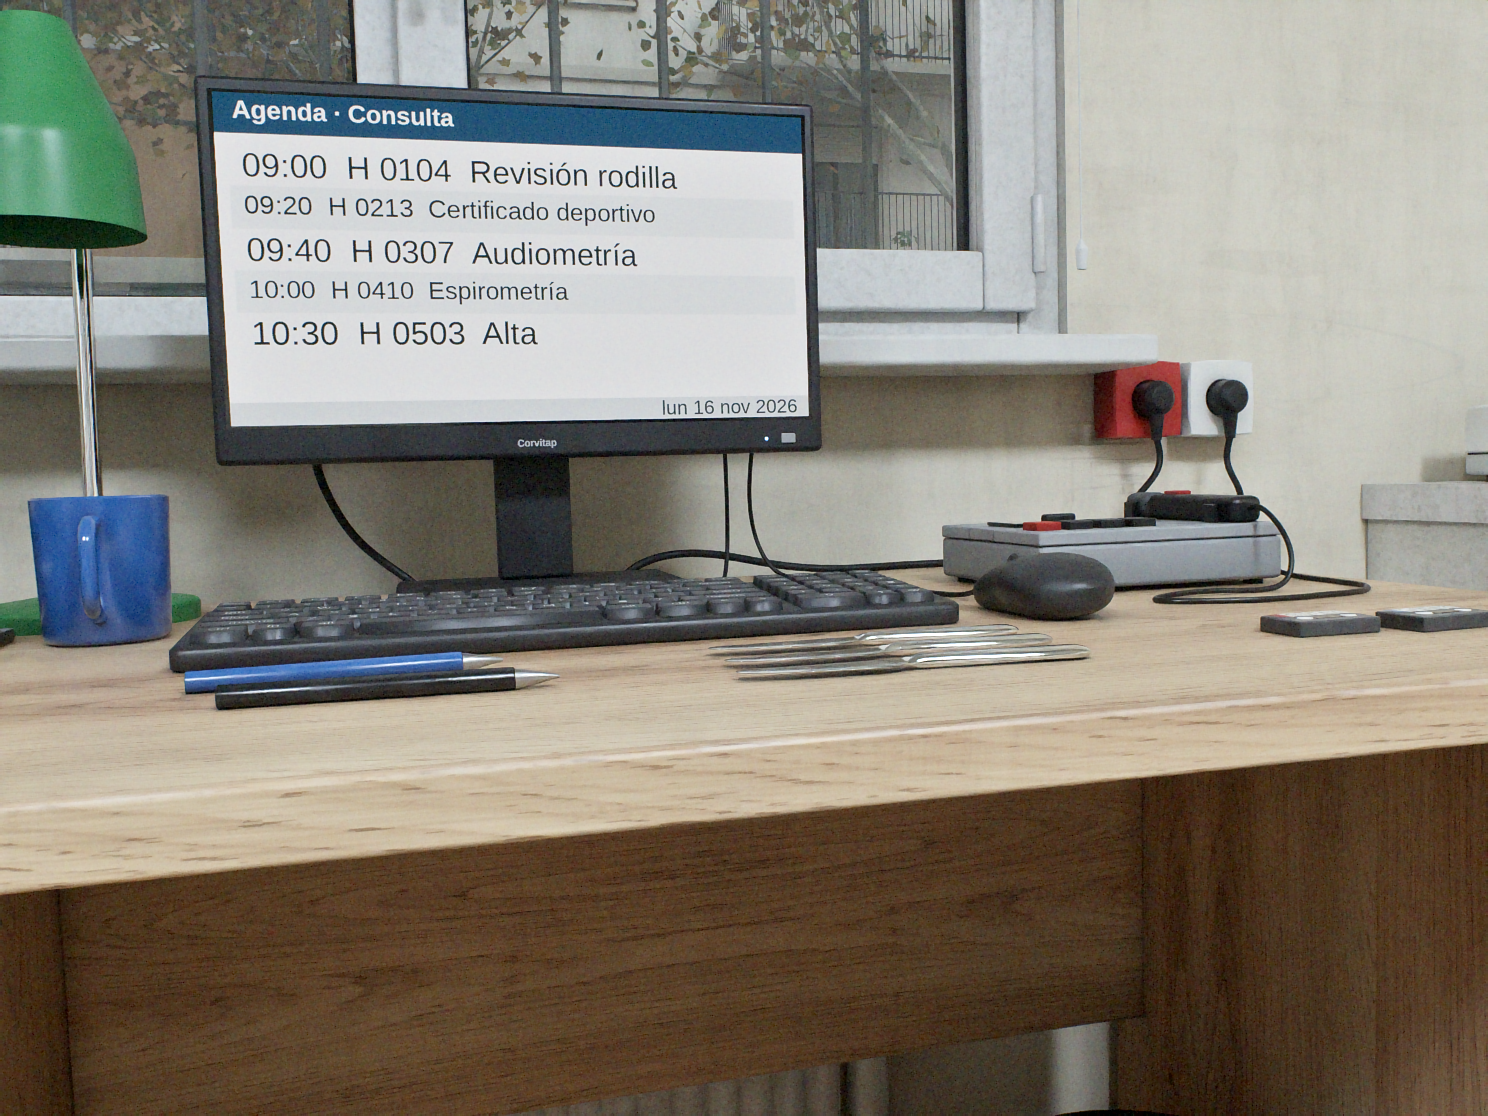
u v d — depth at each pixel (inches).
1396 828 35.16
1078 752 18.70
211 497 45.60
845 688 21.43
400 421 36.99
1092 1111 41.14
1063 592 29.34
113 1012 38.65
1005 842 46.11
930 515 52.82
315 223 36.06
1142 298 54.74
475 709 20.49
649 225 38.51
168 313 45.40
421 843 16.32
